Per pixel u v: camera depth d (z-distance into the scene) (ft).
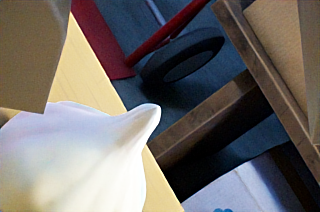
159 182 0.702
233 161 6.066
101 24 5.819
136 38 6.079
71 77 0.698
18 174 0.534
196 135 4.766
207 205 4.594
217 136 5.230
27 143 0.542
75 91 0.692
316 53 0.311
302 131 4.095
